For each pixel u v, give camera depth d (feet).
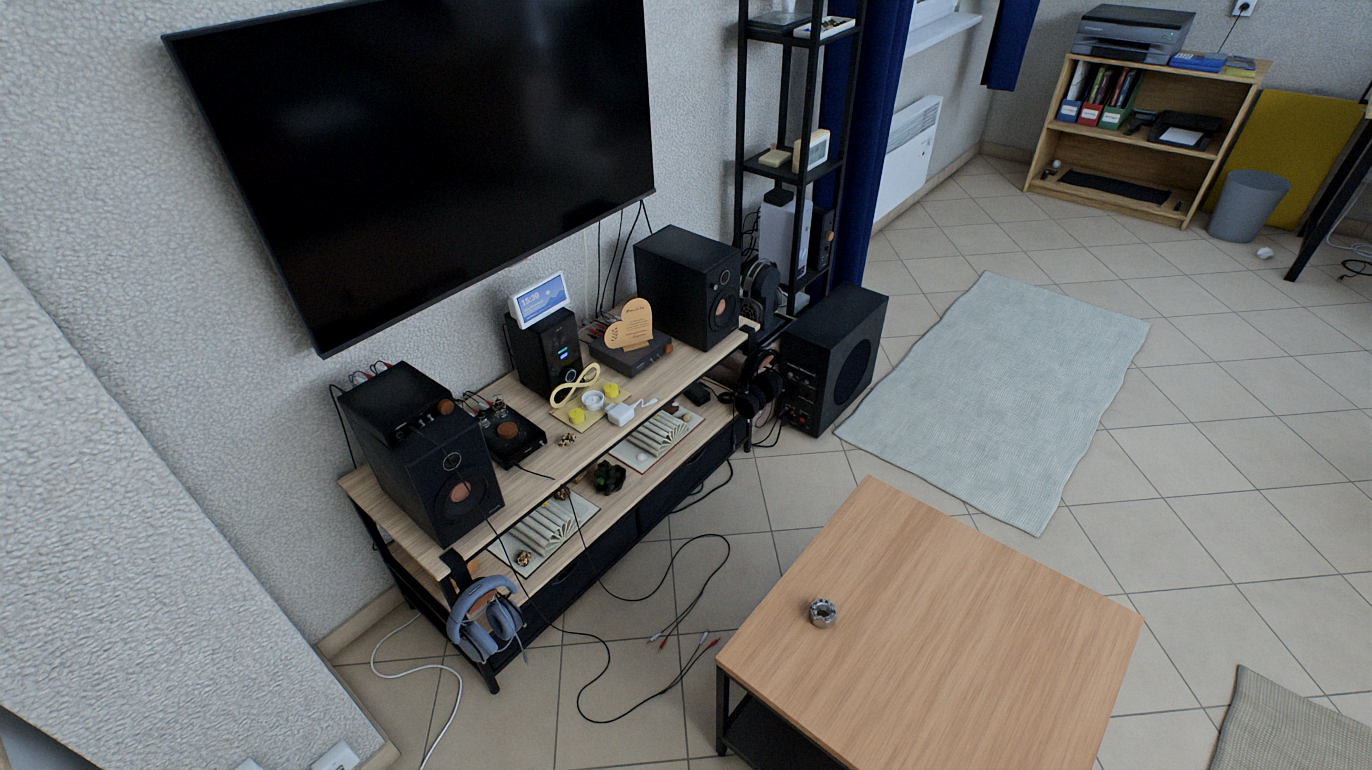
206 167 3.573
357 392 4.144
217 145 3.255
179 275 3.681
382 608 5.887
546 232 5.098
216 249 3.769
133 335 3.630
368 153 3.818
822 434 7.545
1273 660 5.391
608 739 5.078
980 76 12.094
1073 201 11.842
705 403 6.797
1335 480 6.805
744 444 7.307
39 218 3.146
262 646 3.700
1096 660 3.933
